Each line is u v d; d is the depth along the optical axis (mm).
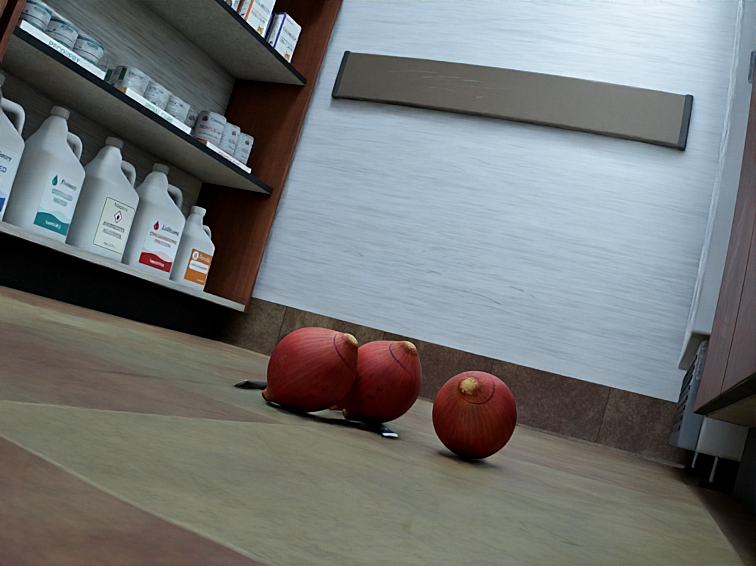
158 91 1710
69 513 173
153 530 183
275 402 646
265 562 185
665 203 1839
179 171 2165
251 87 2284
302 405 620
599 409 1802
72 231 1634
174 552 171
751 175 750
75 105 1683
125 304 1767
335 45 2275
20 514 159
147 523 187
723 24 1861
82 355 570
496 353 1924
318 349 612
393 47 2202
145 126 1728
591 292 1867
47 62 1376
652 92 1875
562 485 596
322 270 2142
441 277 2015
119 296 1741
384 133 2156
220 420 441
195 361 927
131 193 1717
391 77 2154
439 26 2162
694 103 1855
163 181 1865
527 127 2008
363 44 2241
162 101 1725
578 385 1832
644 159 1879
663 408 1746
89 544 156
